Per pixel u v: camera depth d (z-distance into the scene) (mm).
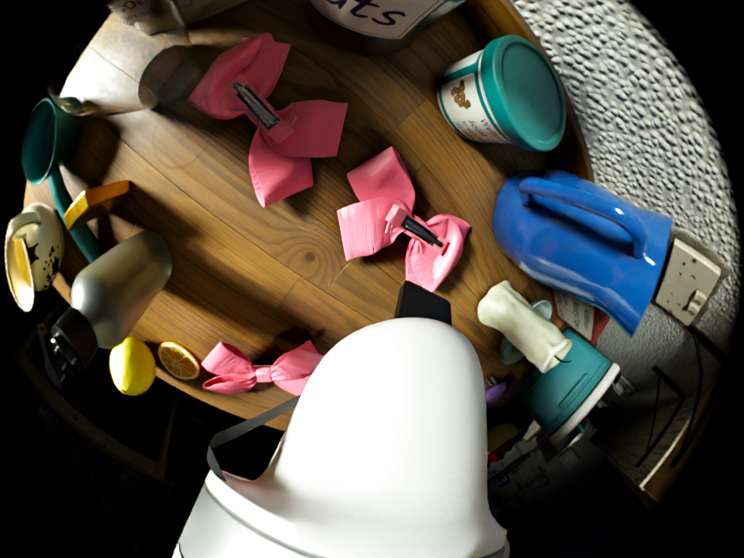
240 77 97
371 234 168
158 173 116
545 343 172
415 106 153
